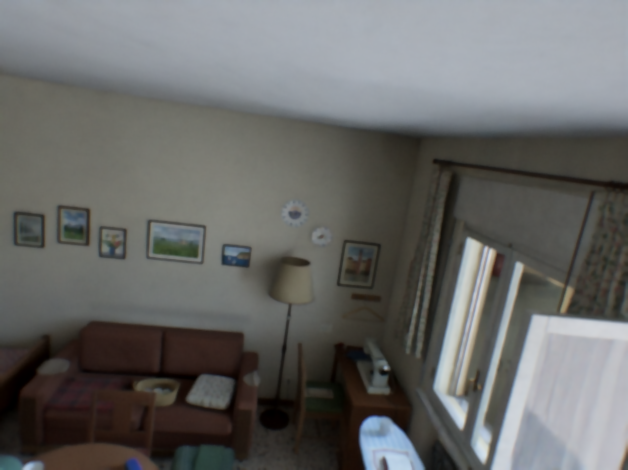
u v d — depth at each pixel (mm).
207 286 3858
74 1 761
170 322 3902
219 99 2576
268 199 3729
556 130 1707
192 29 840
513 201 2214
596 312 1493
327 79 1219
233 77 1469
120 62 1511
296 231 3822
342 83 1254
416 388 3139
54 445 3340
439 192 2939
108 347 3581
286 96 1845
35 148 3445
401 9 557
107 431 2797
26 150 3442
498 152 2473
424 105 1493
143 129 3493
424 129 2650
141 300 3826
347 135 3670
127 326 3764
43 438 3155
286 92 1693
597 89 871
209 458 3010
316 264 3914
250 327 3993
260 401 4173
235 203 3709
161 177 3595
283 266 3574
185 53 1128
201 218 3709
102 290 3769
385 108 1764
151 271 3774
